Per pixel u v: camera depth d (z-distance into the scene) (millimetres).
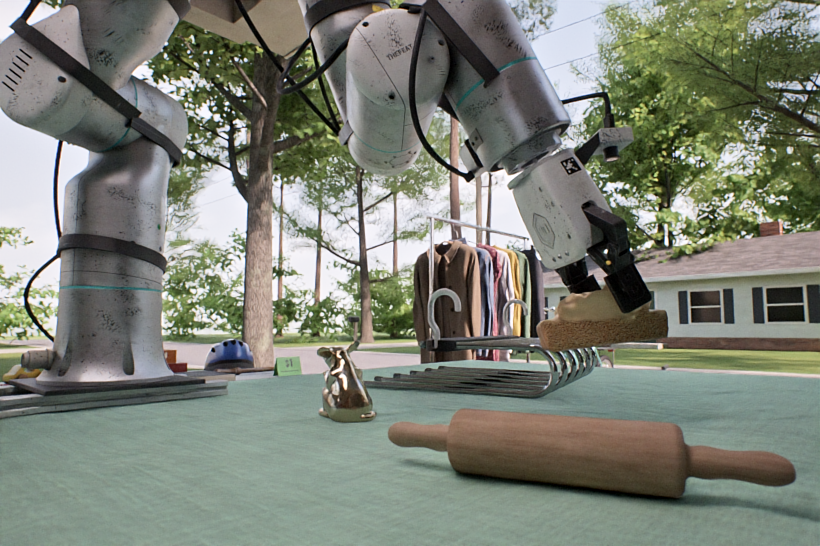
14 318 20946
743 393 727
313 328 28154
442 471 347
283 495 299
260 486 315
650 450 282
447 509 275
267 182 6328
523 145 507
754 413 564
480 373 982
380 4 606
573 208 481
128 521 257
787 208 33767
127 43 621
